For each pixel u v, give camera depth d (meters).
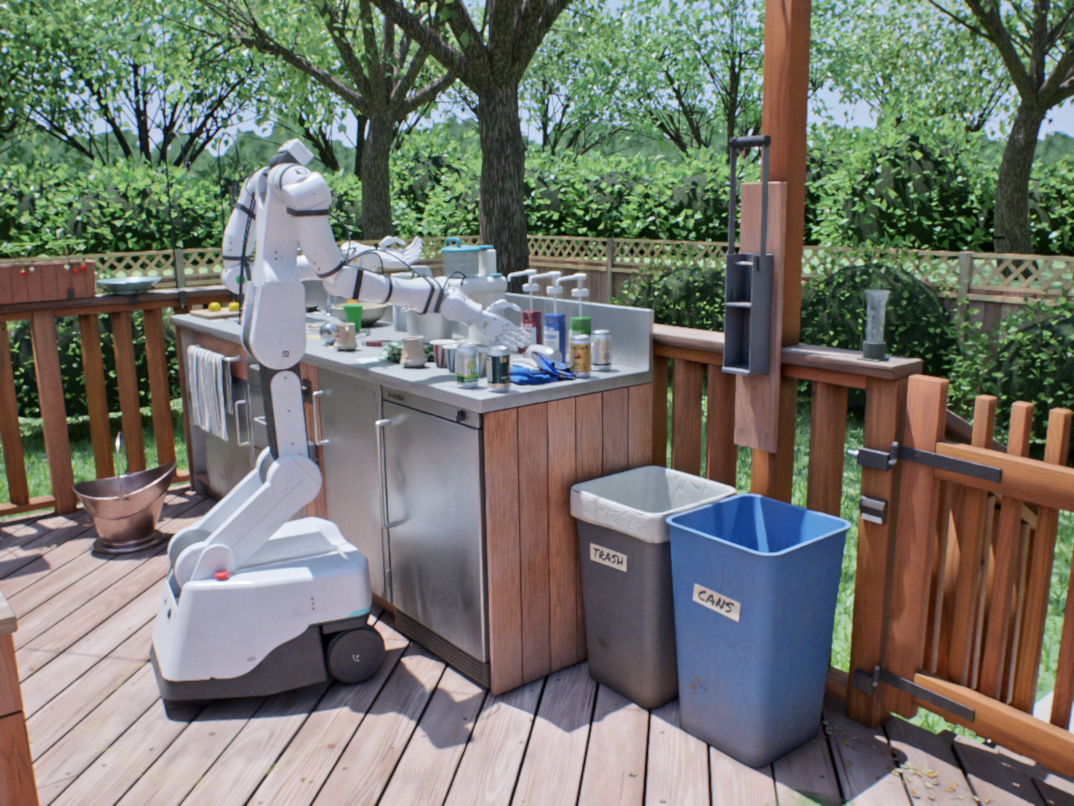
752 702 2.361
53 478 4.411
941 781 2.337
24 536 4.175
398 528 3.069
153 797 2.321
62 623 3.302
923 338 8.078
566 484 2.808
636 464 2.981
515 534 2.716
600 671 2.832
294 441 2.820
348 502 3.330
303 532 3.077
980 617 2.892
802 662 2.416
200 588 2.667
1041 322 7.169
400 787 2.358
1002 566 2.250
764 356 2.598
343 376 3.225
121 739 2.577
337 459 3.349
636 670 2.696
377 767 2.443
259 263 2.737
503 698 2.774
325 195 2.522
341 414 3.273
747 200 2.594
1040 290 7.837
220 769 2.437
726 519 2.643
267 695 2.807
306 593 2.724
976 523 2.291
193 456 4.699
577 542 2.875
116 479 4.173
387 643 3.129
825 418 2.578
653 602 2.603
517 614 2.769
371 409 3.095
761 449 2.682
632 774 2.394
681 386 2.975
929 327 8.109
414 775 2.406
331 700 2.776
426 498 2.899
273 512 2.794
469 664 2.865
